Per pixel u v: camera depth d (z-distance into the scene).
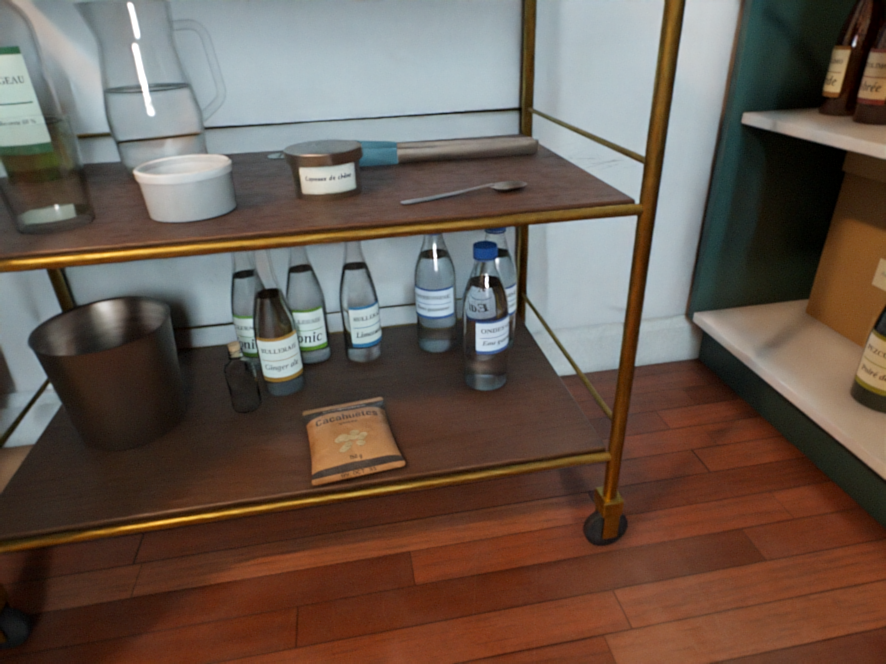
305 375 0.896
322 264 0.985
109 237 0.531
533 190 0.622
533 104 0.898
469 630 0.691
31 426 1.013
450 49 0.868
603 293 1.109
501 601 0.724
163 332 0.738
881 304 0.948
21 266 0.495
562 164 0.722
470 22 0.856
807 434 0.925
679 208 1.055
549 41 0.887
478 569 0.766
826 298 1.057
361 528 0.834
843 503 0.846
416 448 0.737
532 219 0.558
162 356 0.742
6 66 0.651
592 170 0.993
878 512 0.809
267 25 0.813
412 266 1.015
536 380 0.863
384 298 1.034
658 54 0.513
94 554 0.809
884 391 0.821
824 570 0.748
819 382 0.908
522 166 0.719
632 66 0.926
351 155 0.602
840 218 1.008
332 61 0.848
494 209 0.568
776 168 1.017
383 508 0.867
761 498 0.859
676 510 0.844
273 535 0.828
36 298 0.928
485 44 0.873
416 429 0.771
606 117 0.956
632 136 0.978
